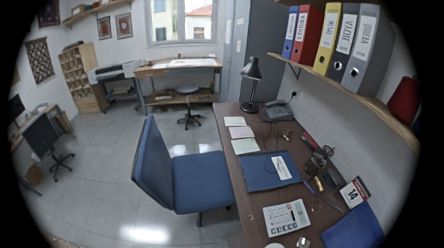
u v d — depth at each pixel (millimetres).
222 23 2068
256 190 493
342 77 332
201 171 895
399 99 153
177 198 718
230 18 1190
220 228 902
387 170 252
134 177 408
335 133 606
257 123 908
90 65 1789
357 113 450
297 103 961
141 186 410
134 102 2601
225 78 1672
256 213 426
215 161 963
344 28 263
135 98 2699
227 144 736
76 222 631
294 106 1002
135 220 863
